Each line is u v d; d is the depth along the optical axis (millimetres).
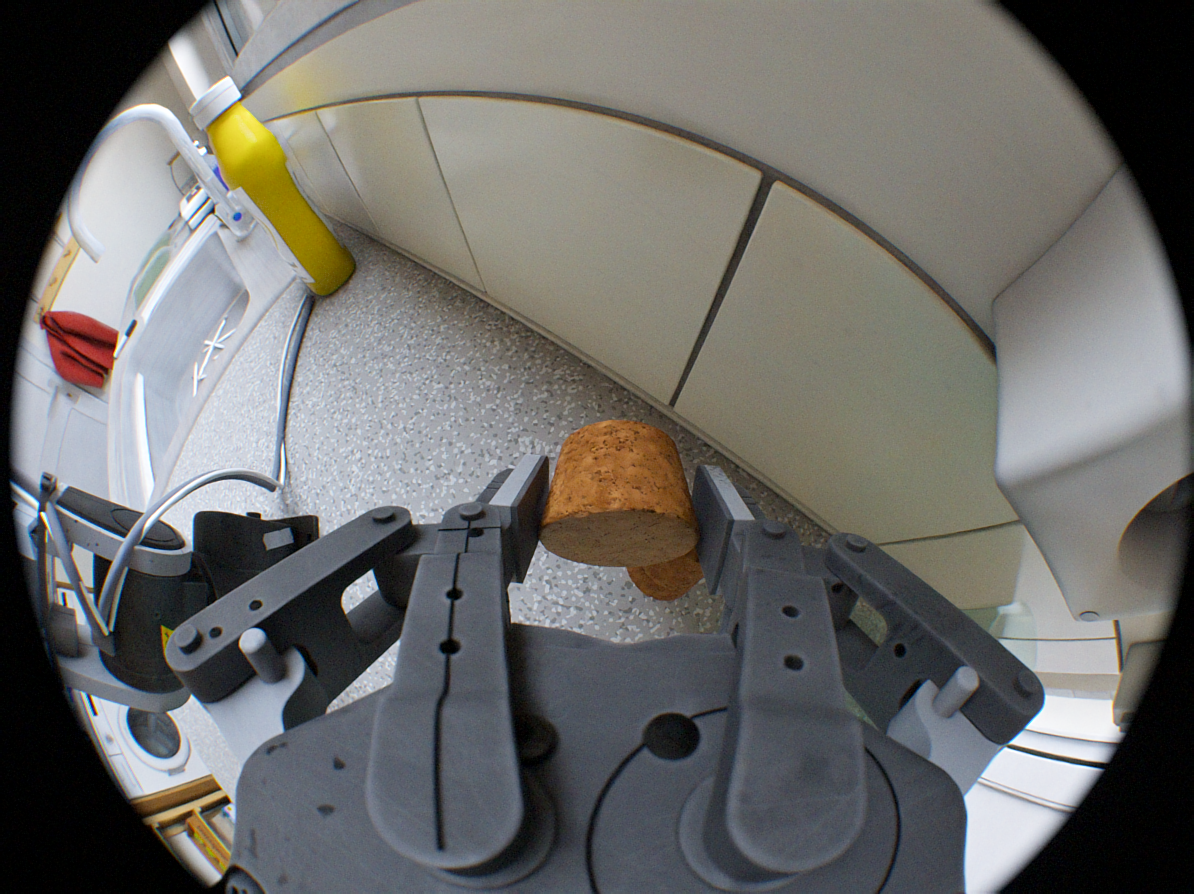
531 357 220
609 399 212
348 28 116
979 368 58
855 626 63
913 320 66
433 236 199
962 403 69
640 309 146
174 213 436
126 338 262
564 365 219
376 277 245
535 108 79
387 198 183
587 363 217
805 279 83
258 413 209
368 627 58
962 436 76
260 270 261
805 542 188
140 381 281
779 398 134
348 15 98
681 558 125
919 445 95
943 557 123
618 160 85
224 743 114
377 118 108
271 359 224
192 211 307
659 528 90
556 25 51
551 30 53
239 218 241
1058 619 62
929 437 89
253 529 138
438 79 82
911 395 84
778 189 66
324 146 153
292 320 236
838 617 61
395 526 62
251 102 122
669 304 132
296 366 221
